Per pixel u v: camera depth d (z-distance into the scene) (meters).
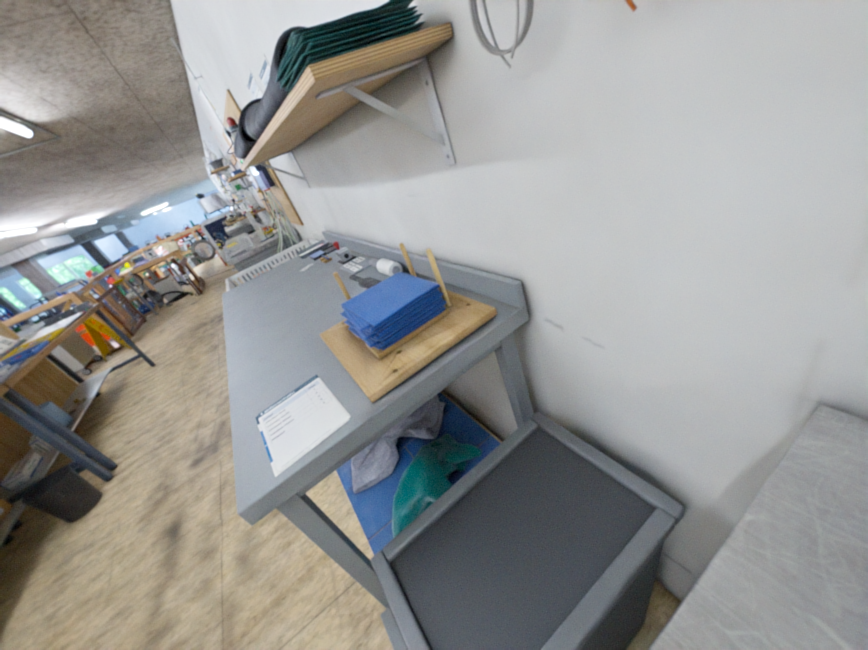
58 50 2.013
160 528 1.764
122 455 2.497
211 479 1.943
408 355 0.669
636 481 0.625
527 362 0.876
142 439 2.591
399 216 1.028
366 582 0.769
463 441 1.340
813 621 0.249
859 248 0.293
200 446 2.252
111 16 1.908
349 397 0.665
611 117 0.396
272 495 0.541
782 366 0.393
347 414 0.624
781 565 0.278
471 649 0.521
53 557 1.858
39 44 1.893
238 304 1.502
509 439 0.791
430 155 0.728
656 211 0.413
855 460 0.318
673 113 0.347
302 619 1.179
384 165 0.926
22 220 6.975
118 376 4.014
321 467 0.574
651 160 0.387
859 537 0.276
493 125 0.545
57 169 4.414
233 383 0.885
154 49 2.448
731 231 0.361
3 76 2.044
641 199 0.419
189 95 3.695
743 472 0.517
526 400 0.881
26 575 1.815
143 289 6.274
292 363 0.865
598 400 0.717
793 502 0.308
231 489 1.822
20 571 1.856
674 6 0.304
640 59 0.345
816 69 0.260
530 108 0.475
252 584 1.345
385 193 1.019
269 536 1.500
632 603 0.671
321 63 0.433
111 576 1.616
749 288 0.377
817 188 0.294
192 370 3.386
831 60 0.252
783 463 0.335
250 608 1.271
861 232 0.287
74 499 2.019
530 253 0.639
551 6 0.384
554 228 0.558
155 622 1.353
